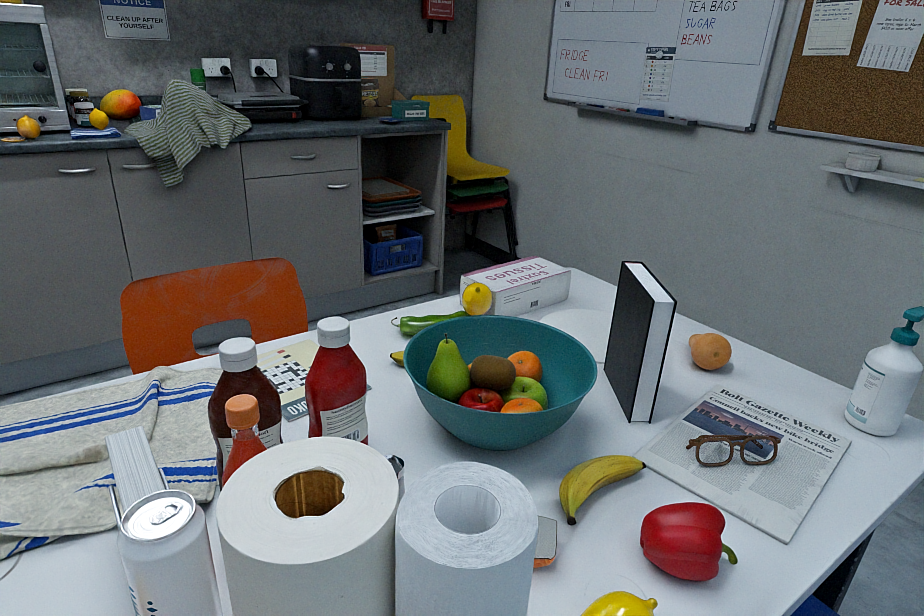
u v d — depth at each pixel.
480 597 0.387
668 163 2.494
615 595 0.541
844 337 2.067
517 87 3.146
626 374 0.918
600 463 0.758
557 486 0.766
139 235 2.145
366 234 3.220
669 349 1.130
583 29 2.695
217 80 2.632
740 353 1.129
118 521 0.559
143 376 0.956
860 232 1.957
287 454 0.498
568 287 1.312
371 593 0.443
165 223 2.183
